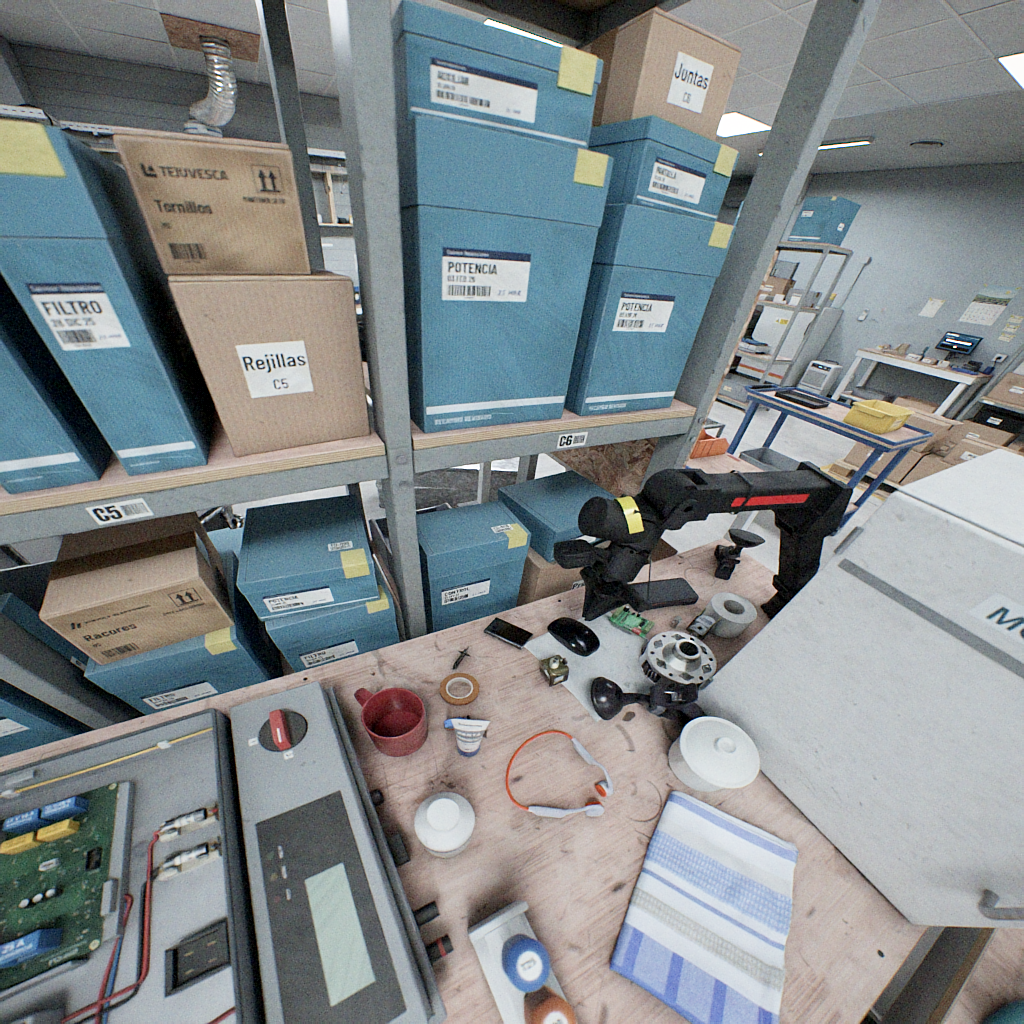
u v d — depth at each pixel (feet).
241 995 0.861
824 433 13.573
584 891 1.418
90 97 9.668
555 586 2.983
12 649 1.459
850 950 1.284
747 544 2.728
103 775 1.415
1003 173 10.964
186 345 1.472
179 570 1.724
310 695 1.621
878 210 13.814
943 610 1.065
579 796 1.717
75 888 1.102
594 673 2.281
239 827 1.243
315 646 2.260
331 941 0.991
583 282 1.474
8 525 1.138
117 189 1.017
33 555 3.504
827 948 1.289
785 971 1.236
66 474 1.151
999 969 1.145
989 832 1.068
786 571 2.343
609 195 1.428
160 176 0.900
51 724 1.782
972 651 1.025
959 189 11.873
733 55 1.247
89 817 1.262
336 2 0.788
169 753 1.512
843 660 1.358
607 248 1.468
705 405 2.266
